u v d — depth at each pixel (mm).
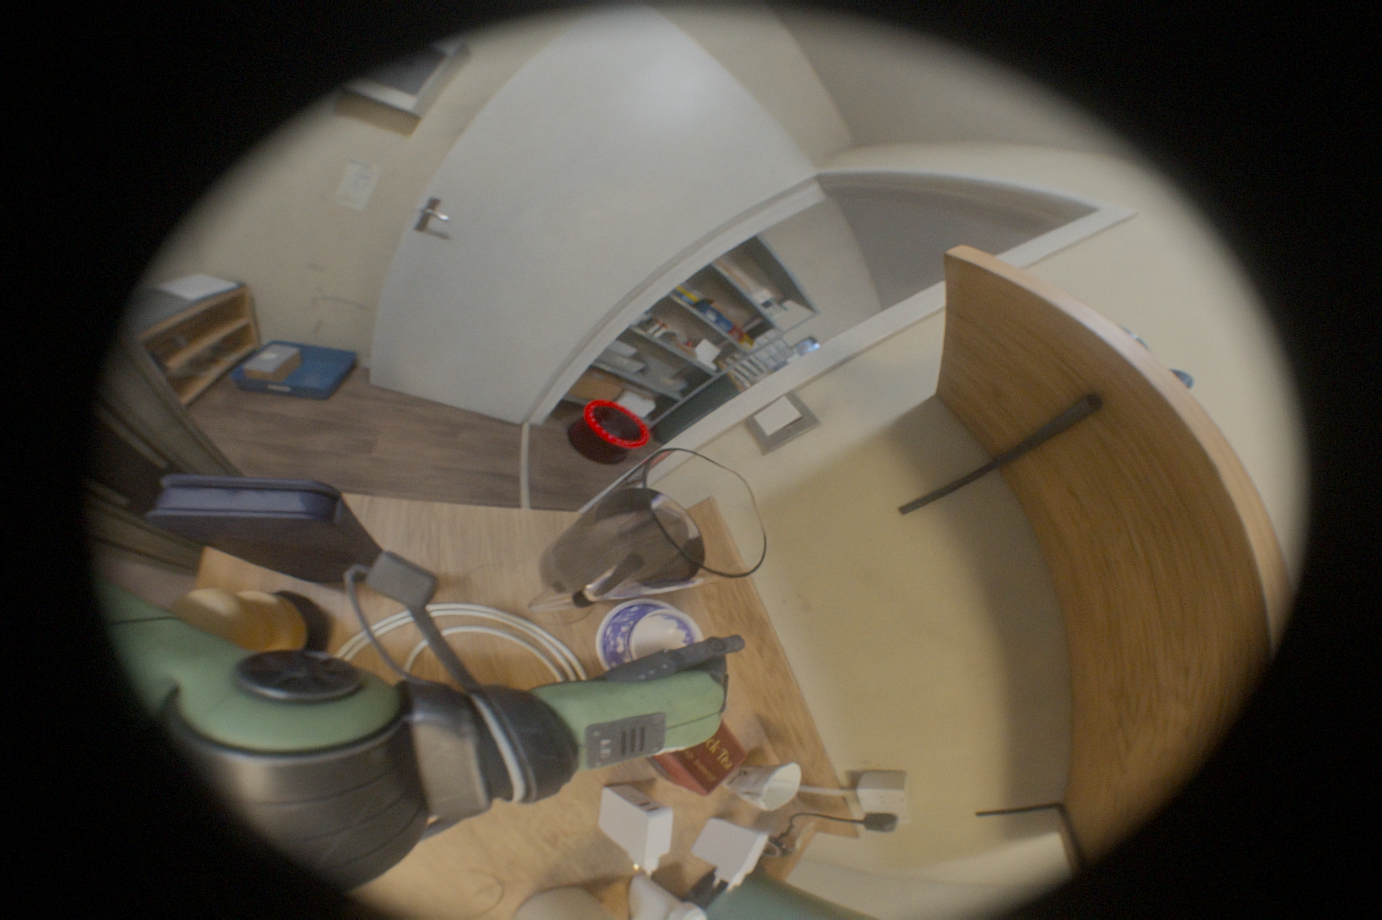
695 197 389
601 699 78
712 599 363
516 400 1146
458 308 568
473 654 137
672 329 1615
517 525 250
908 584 219
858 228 748
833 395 304
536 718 53
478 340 749
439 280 416
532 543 251
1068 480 72
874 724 173
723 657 160
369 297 338
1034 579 122
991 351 87
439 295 473
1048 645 82
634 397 1852
